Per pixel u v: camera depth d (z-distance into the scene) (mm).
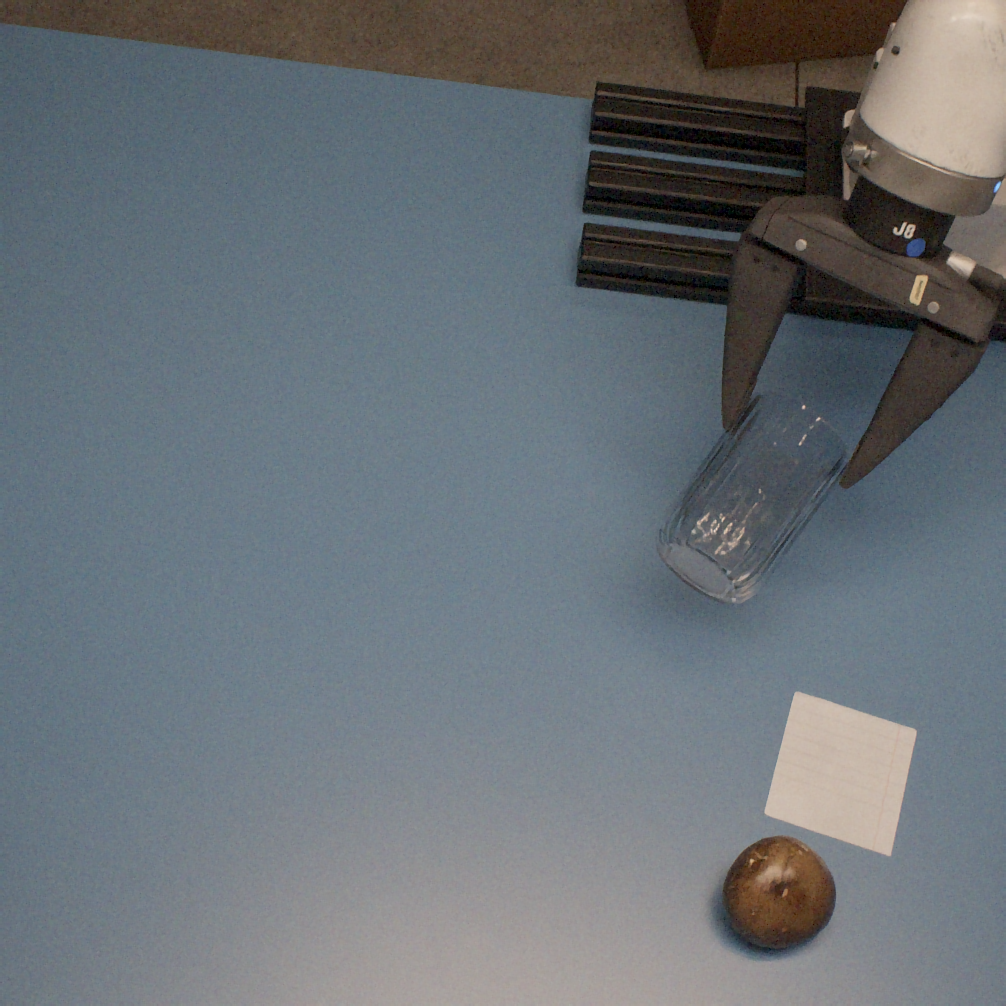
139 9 2197
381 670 973
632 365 1089
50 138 1140
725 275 1093
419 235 1126
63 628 969
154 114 1157
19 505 1005
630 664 987
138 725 945
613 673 984
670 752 963
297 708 957
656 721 971
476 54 2207
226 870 909
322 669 970
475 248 1124
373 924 902
